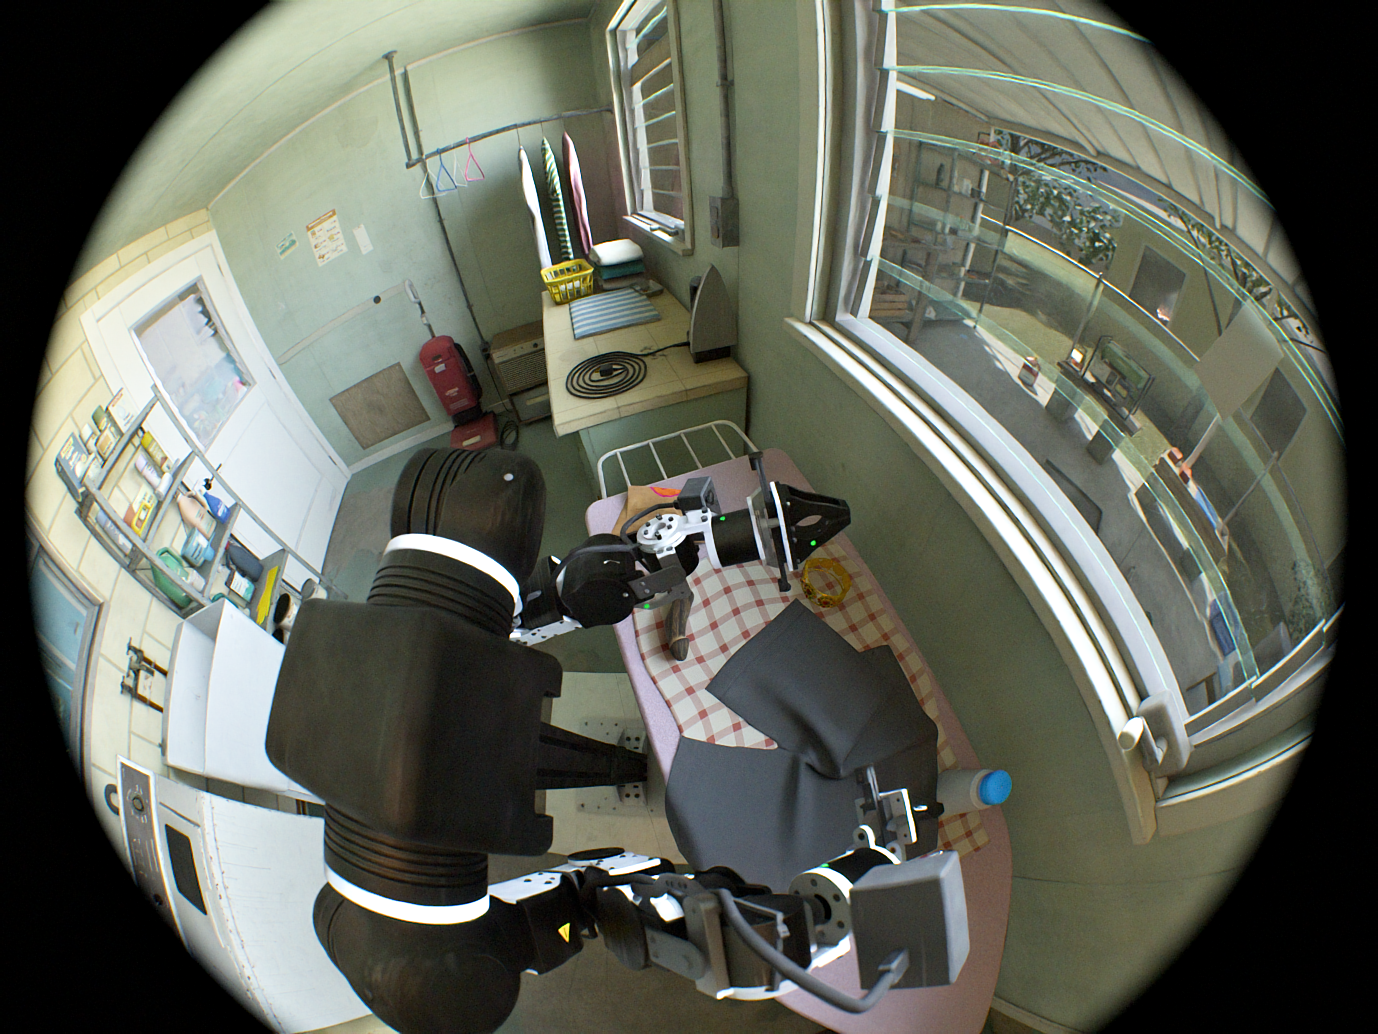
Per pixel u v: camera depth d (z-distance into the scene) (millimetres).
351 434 1952
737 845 325
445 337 1694
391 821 82
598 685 838
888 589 578
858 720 392
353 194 954
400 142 880
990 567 353
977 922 191
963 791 272
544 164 1095
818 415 641
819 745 382
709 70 411
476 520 212
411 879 87
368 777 89
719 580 540
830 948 111
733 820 344
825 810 340
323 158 690
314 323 1329
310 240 984
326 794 81
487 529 213
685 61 446
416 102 744
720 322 792
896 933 78
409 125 830
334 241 1079
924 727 368
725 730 415
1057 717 255
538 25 634
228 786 437
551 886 183
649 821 643
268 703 603
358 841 85
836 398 571
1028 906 207
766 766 382
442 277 1560
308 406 1644
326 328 1388
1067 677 247
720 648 479
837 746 361
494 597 204
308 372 1501
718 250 763
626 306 1118
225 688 445
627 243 1208
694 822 346
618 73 821
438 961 62
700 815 351
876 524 569
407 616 133
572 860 249
